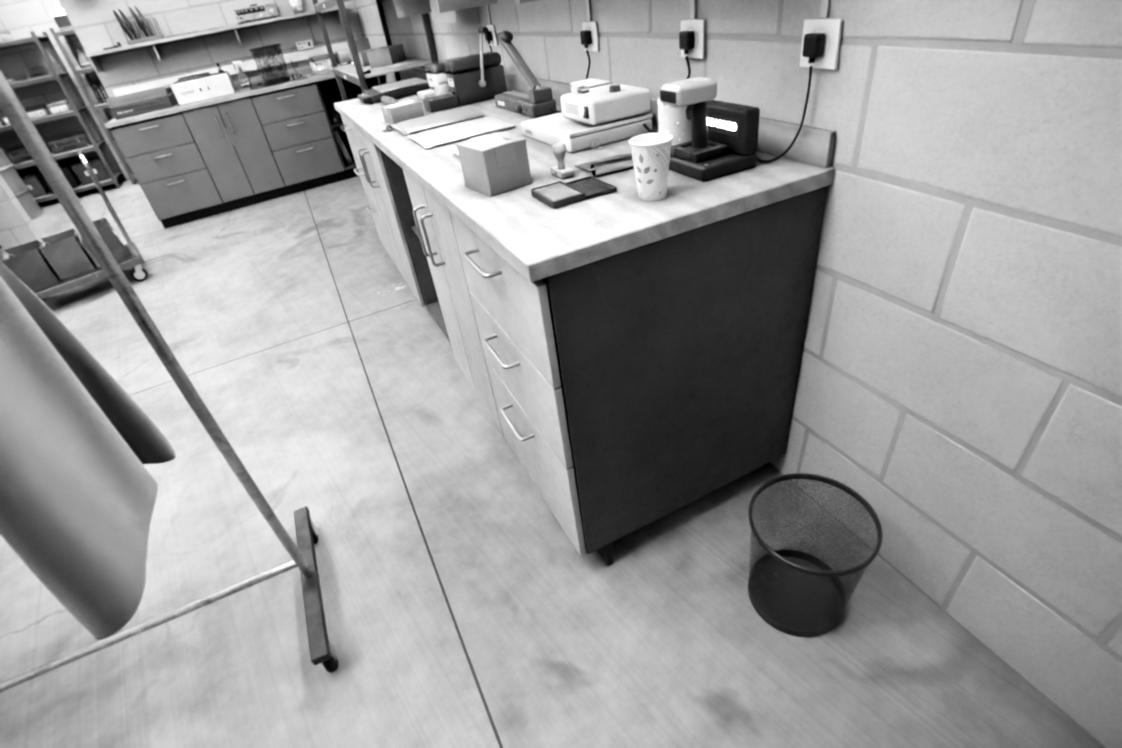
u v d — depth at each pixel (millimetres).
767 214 1058
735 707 1107
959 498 1066
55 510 848
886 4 862
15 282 1005
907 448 1144
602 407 1123
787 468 1556
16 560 1704
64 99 6157
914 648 1146
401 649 1310
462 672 1245
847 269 1127
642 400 1164
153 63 4512
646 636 1257
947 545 1131
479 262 1226
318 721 1193
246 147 4573
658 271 1011
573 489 1215
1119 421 769
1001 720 1013
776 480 1221
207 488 1870
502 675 1228
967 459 1021
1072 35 668
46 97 6079
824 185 1072
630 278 991
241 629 1406
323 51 4953
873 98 943
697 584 1346
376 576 1491
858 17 912
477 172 1184
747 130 1064
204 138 4412
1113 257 711
